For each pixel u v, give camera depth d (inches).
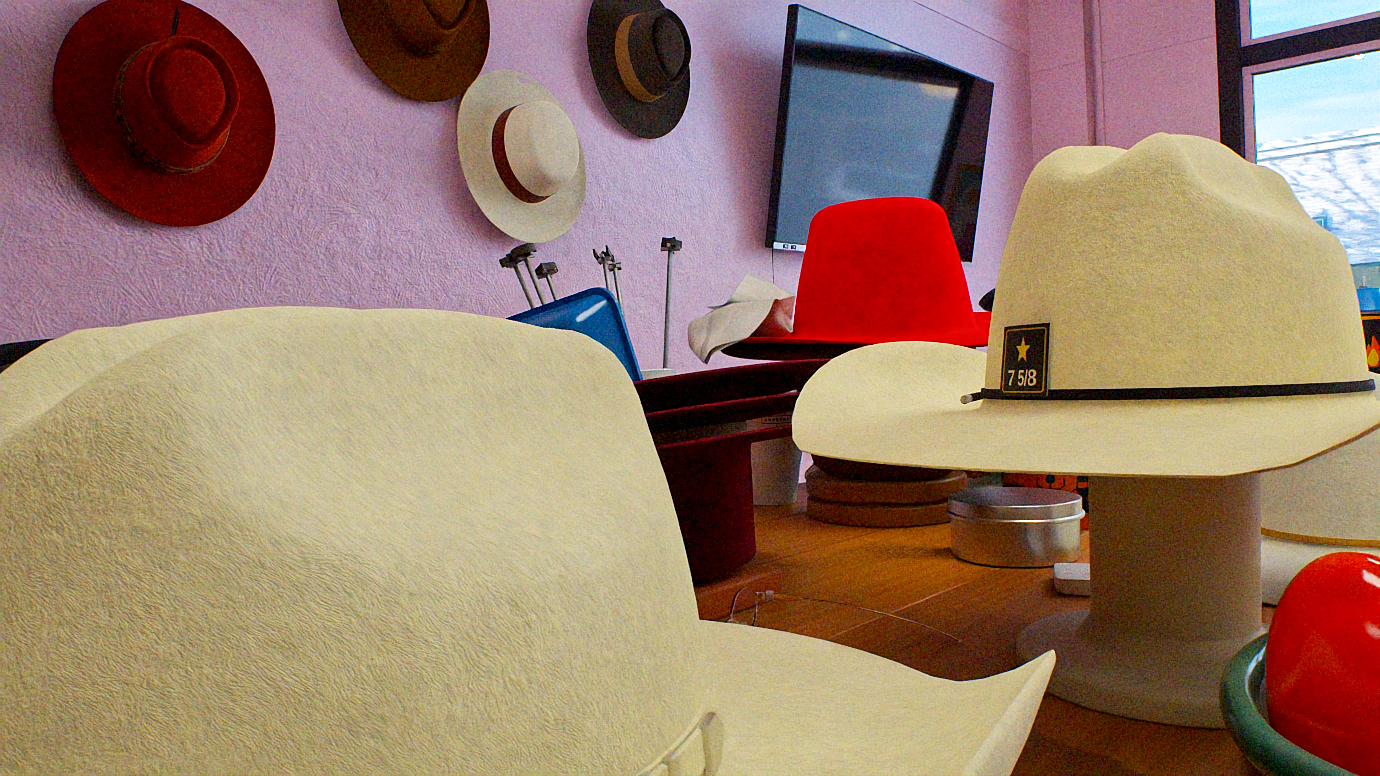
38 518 6.48
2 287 53.11
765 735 10.69
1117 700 17.31
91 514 6.42
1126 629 18.72
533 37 80.21
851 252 37.84
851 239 37.97
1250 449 12.63
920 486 37.44
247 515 6.61
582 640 7.87
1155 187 16.34
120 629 6.26
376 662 6.68
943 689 12.04
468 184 73.71
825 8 110.35
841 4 112.74
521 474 8.96
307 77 66.14
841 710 11.50
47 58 54.72
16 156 53.62
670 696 8.93
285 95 65.05
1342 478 26.18
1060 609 24.75
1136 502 18.44
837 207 39.70
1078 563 27.92
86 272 56.26
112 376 6.76
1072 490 35.03
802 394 20.57
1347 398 16.22
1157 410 15.74
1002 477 37.21
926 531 36.41
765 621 24.82
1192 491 17.88
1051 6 146.72
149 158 57.18
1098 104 144.33
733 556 25.59
